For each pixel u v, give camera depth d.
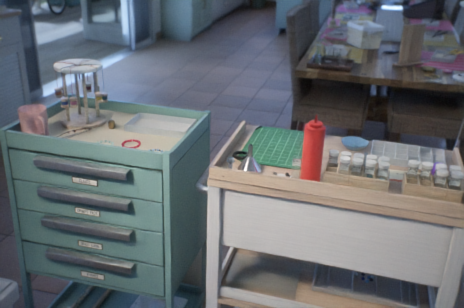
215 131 4.085
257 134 1.731
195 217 1.813
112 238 1.646
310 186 1.358
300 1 7.383
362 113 3.220
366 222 1.371
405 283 1.677
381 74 2.913
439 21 4.491
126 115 1.871
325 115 3.300
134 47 6.398
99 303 2.046
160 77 5.403
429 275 1.380
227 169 1.408
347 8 5.016
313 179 1.413
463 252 1.315
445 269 1.348
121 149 1.514
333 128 4.228
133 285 1.698
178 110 1.838
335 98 3.413
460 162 1.501
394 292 1.634
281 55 6.458
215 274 1.551
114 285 1.719
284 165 1.518
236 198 1.449
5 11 3.513
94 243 1.671
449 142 3.876
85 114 1.736
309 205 1.396
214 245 1.512
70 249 1.713
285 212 1.424
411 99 3.454
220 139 3.946
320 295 1.613
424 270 1.379
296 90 3.289
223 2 8.425
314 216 1.405
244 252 1.803
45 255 1.712
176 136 1.695
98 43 6.688
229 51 6.565
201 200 1.857
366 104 3.350
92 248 1.684
